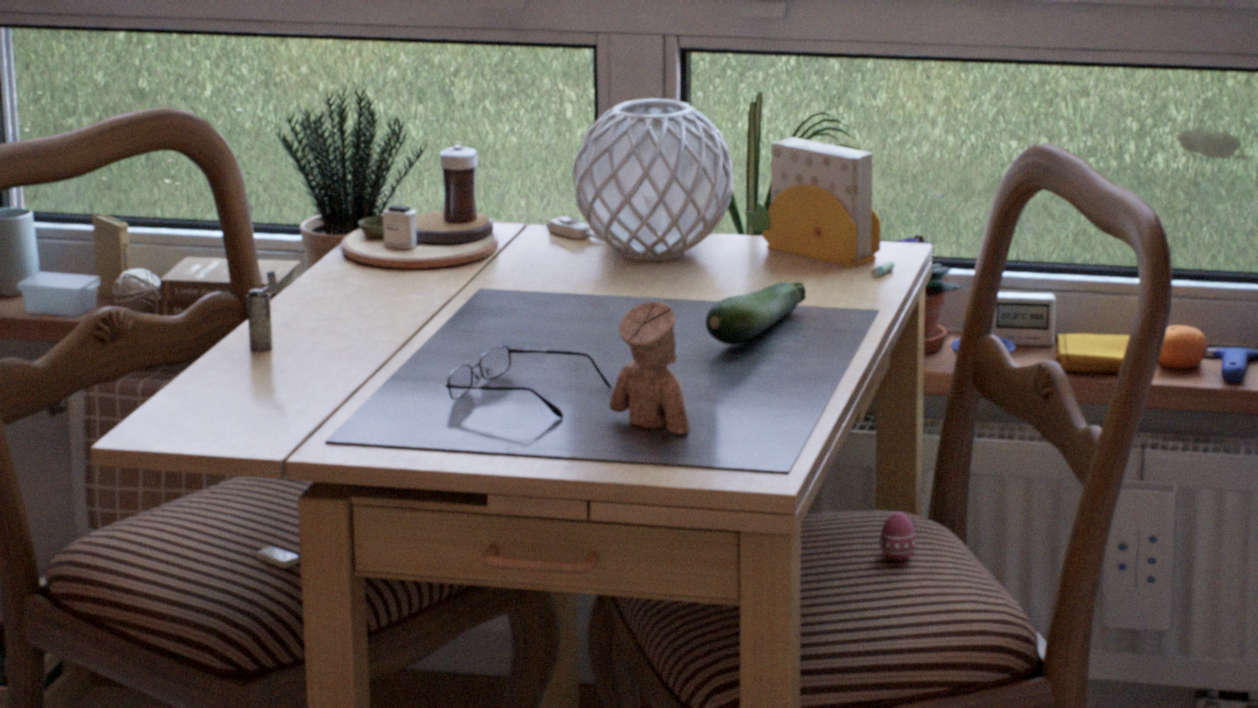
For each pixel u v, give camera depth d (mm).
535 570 2952
